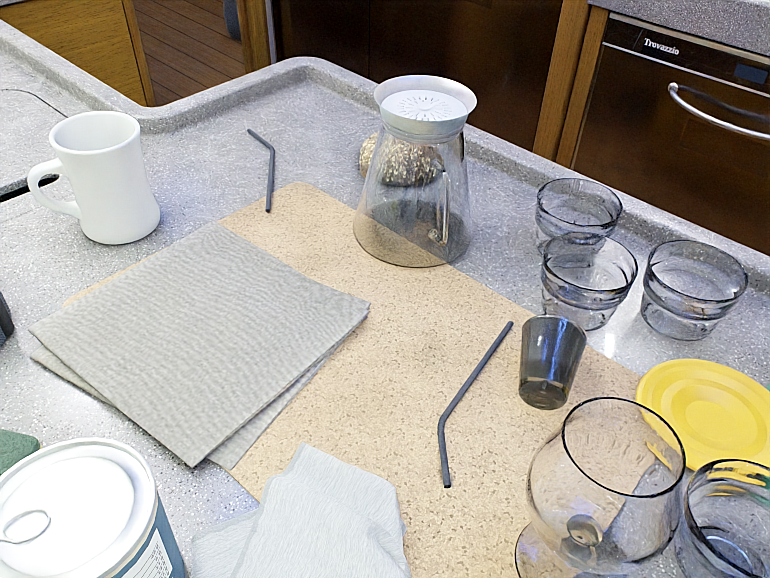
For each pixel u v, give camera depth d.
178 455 0.550
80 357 0.621
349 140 0.949
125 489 0.413
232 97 0.990
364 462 0.560
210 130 0.958
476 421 0.594
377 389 0.618
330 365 0.637
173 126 0.940
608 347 0.668
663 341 0.676
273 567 0.478
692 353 0.665
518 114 1.851
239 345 0.637
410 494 0.540
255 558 0.488
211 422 0.573
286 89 1.055
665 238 0.774
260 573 0.477
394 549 0.481
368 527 0.476
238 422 0.574
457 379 0.629
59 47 1.579
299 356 0.629
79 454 0.430
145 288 0.690
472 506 0.534
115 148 0.690
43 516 0.399
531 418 0.598
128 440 0.574
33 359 0.637
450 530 0.518
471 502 0.536
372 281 0.727
